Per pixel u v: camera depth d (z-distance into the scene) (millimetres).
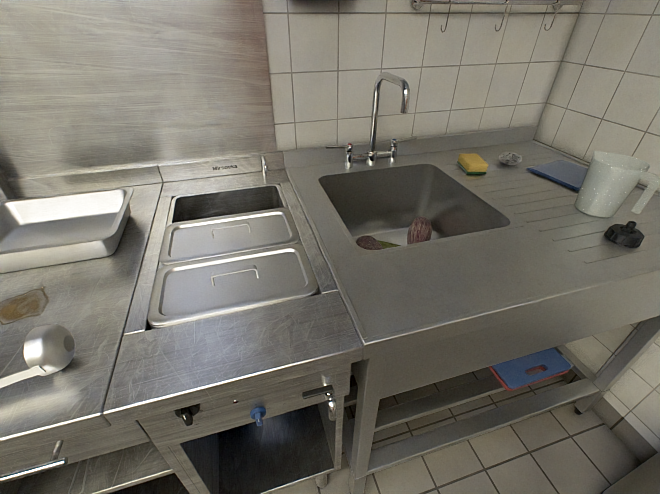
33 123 890
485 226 986
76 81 865
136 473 792
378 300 644
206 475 881
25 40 793
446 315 613
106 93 898
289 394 665
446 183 1138
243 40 919
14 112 865
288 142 1128
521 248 784
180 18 852
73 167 978
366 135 1196
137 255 755
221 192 1016
